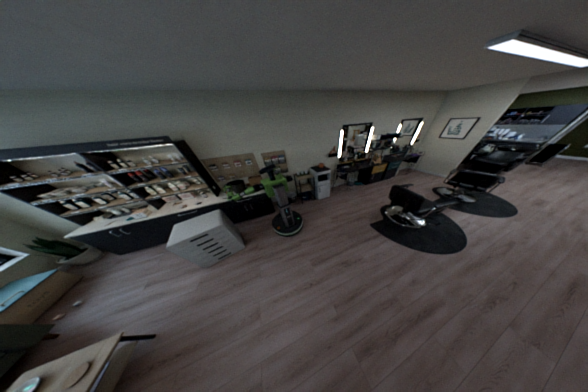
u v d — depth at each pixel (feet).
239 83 4.272
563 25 2.381
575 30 2.579
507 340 3.171
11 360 3.093
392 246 5.640
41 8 1.377
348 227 6.788
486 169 10.955
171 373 3.066
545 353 2.970
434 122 10.524
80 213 4.834
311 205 8.772
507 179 10.141
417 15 1.871
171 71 3.053
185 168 5.787
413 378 2.800
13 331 3.171
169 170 5.807
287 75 3.871
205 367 3.111
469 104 8.609
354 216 7.513
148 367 3.167
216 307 4.136
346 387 2.758
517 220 6.460
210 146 5.861
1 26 1.554
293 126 6.692
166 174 5.607
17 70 2.526
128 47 2.098
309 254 5.563
